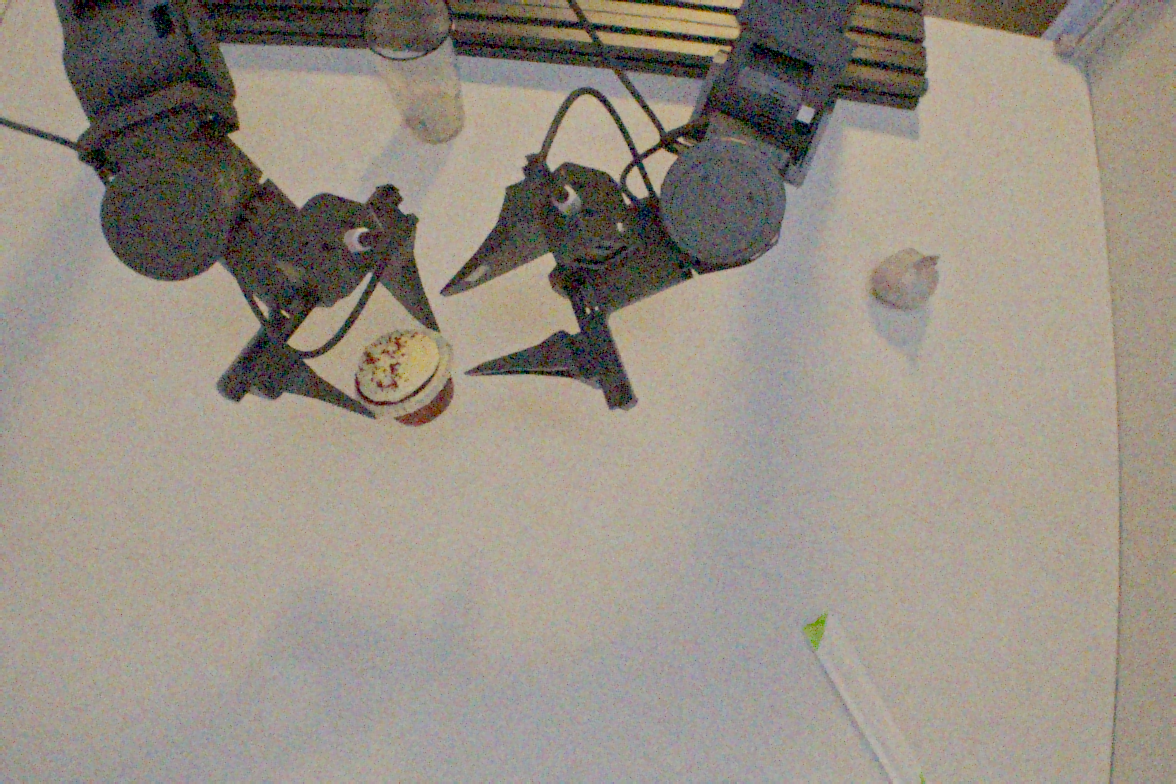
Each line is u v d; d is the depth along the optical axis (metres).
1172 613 0.578
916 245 0.732
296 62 0.779
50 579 0.653
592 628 0.649
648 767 0.622
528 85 0.771
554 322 0.712
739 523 0.670
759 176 0.374
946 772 0.619
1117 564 0.660
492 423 0.690
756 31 0.406
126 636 0.642
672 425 0.690
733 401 0.695
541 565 0.661
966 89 0.776
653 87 0.771
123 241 0.348
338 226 0.388
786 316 0.714
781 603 0.654
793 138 0.428
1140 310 0.673
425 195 0.742
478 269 0.497
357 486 0.676
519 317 0.713
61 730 0.621
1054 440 0.687
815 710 0.633
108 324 0.711
